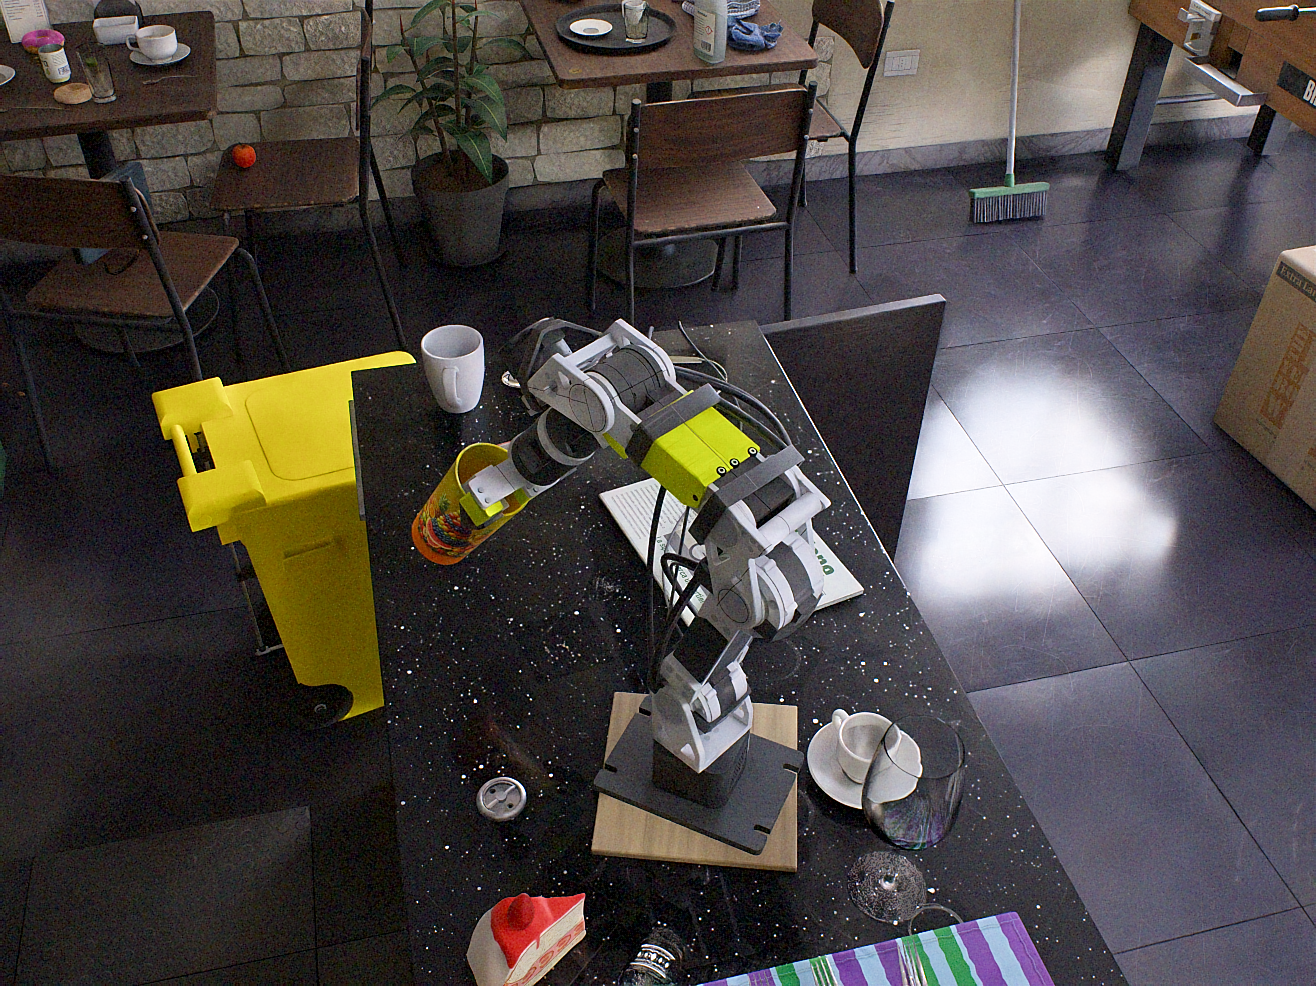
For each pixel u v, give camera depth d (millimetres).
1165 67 4080
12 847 2209
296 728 2423
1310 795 2330
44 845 2213
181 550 2807
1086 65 4234
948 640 2625
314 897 2144
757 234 3966
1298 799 2322
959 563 2807
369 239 3206
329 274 3744
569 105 3864
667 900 1124
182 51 3109
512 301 3638
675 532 1495
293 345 3448
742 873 1146
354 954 2062
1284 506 2973
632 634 1375
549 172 4002
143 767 2347
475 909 1114
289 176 3252
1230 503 2979
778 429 999
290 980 2025
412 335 3494
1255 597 2734
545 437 1057
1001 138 4343
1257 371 3030
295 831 2244
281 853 2208
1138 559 2824
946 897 1129
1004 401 3287
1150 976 2048
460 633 1373
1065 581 2766
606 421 962
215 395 2163
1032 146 4390
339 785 2322
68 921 2099
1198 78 3617
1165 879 2189
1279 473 3031
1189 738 2431
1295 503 2982
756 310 3617
